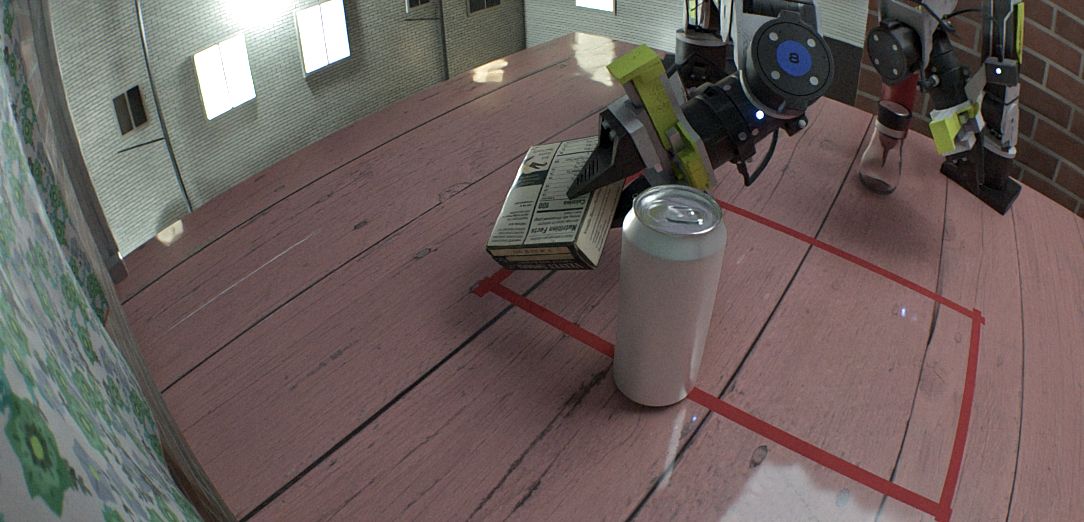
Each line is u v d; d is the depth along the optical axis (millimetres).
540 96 896
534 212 441
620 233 590
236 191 703
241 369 443
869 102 1216
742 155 398
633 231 337
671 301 340
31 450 75
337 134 824
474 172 702
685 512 336
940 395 382
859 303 486
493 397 425
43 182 364
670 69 455
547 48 1112
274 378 437
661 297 340
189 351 458
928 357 419
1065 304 440
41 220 243
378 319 497
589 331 479
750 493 342
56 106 416
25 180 221
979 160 482
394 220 623
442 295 521
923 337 440
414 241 590
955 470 317
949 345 426
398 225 615
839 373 420
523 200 455
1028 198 644
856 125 820
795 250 557
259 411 407
